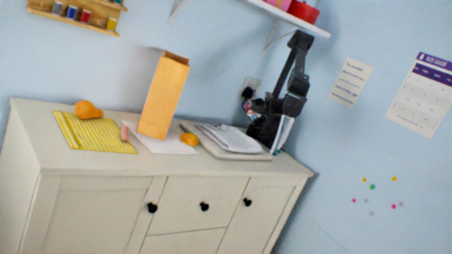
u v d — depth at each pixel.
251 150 1.567
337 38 1.793
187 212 1.357
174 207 1.304
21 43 1.208
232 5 1.613
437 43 1.455
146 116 1.358
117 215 1.179
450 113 1.398
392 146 1.547
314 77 1.870
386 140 1.569
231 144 1.502
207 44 1.632
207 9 1.551
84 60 1.352
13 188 1.144
